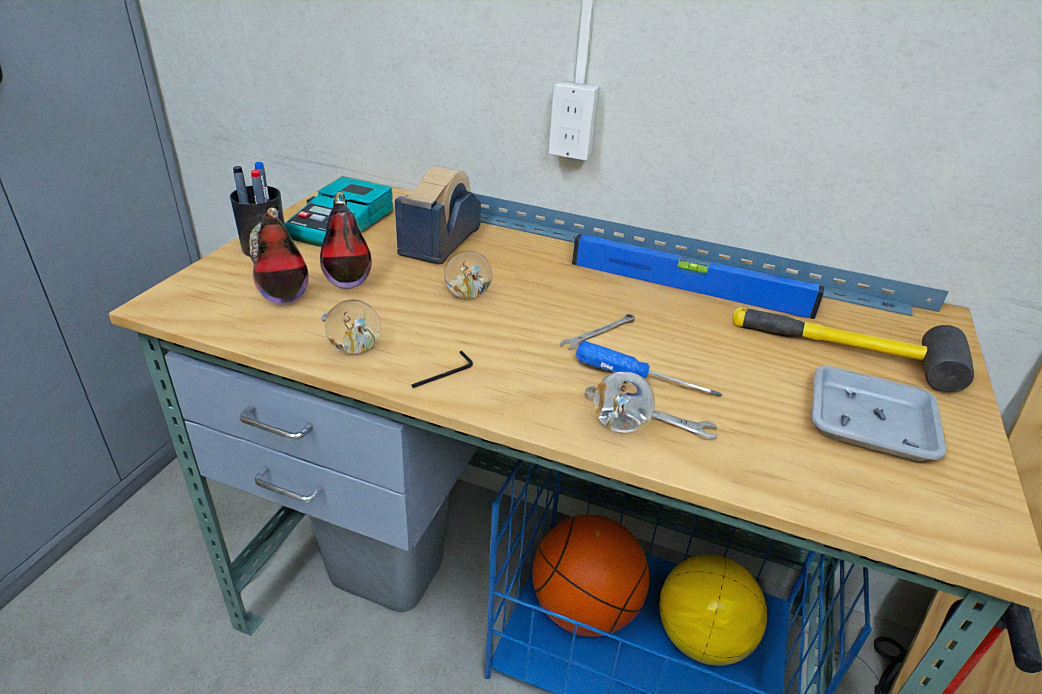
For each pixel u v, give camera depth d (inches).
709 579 52.28
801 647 51.48
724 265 43.49
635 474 30.90
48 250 53.43
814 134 42.79
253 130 58.36
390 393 34.56
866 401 35.82
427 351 37.64
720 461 31.82
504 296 42.80
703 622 51.03
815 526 28.93
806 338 40.71
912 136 40.92
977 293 44.25
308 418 38.45
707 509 31.67
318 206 48.41
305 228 46.41
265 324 38.93
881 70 39.74
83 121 53.47
